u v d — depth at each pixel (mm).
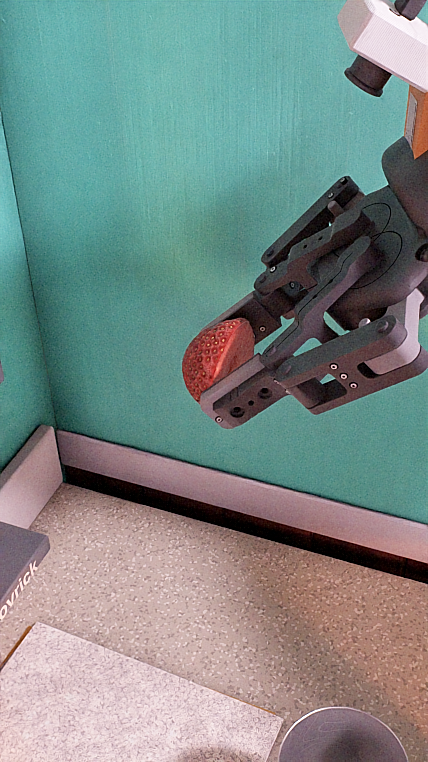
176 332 711
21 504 770
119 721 635
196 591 735
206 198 625
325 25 523
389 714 644
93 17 575
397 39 310
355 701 653
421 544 742
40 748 620
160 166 624
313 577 744
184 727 630
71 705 646
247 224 626
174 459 800
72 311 740
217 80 569
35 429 799
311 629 703
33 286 740
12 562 579
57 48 598
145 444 806
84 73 602
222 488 794
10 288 709
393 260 359
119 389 776
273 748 625
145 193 642
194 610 720
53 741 624
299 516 778
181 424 773
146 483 829
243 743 620
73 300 732
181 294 686
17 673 668
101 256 693
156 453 808
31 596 734
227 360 407
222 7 540
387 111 540
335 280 369
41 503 806
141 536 784
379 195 400
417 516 733
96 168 645
